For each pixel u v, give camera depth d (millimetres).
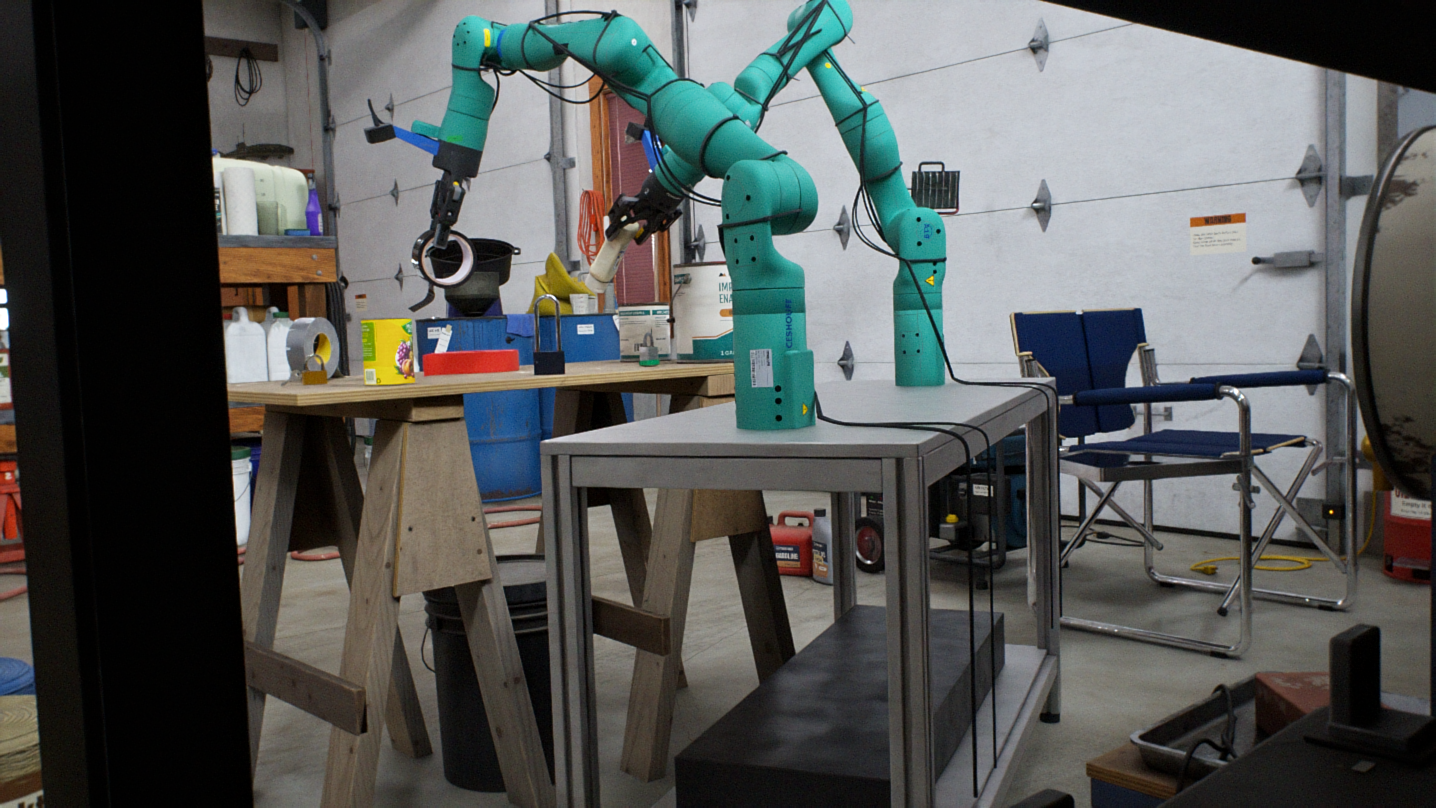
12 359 205
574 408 2566
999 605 3415
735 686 2750
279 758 2388
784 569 3906
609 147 6986
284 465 2165
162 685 222
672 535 2240
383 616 1854
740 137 1594
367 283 9310
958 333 5065
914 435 1367
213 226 225
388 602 1859
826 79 2256
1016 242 4816
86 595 184
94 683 185
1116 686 2651
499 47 1917
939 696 1823
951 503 3849
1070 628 3143
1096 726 2403
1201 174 4218
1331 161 3835
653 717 2206
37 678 208
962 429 1515
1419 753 300
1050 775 2159
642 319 2543
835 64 2204
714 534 2254
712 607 3514
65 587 187
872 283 5407
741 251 1500
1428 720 313
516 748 2046
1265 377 3296
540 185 7385
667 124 1641
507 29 1912
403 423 1870
